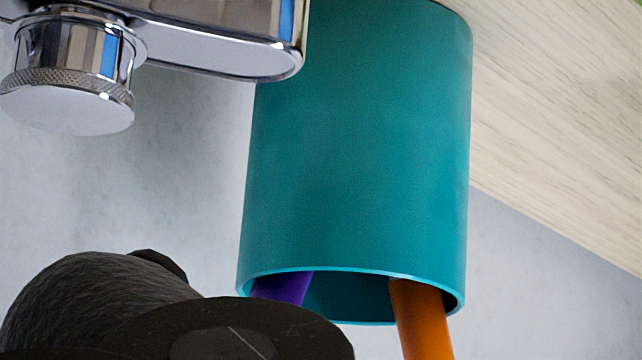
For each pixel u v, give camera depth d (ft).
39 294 0.473
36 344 0.460
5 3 0.873
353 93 1.562
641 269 2.626
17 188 1.592
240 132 1.921
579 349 2.608
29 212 1.601
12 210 1.582
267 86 1.631
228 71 0.952
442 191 1.566
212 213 1.852
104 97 0.847
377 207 1.520
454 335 2.273
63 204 1.645
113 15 0.877
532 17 1.648
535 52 1.741
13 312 0.479
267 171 1.581
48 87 0.837
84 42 0.852
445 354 1.626
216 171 1.870
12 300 1.562
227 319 0.441
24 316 0.471
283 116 1.589
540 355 2.487
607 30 1.664
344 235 1.509
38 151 1.626
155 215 1.766
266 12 0.904
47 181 1.630
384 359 2.110
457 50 1.636
